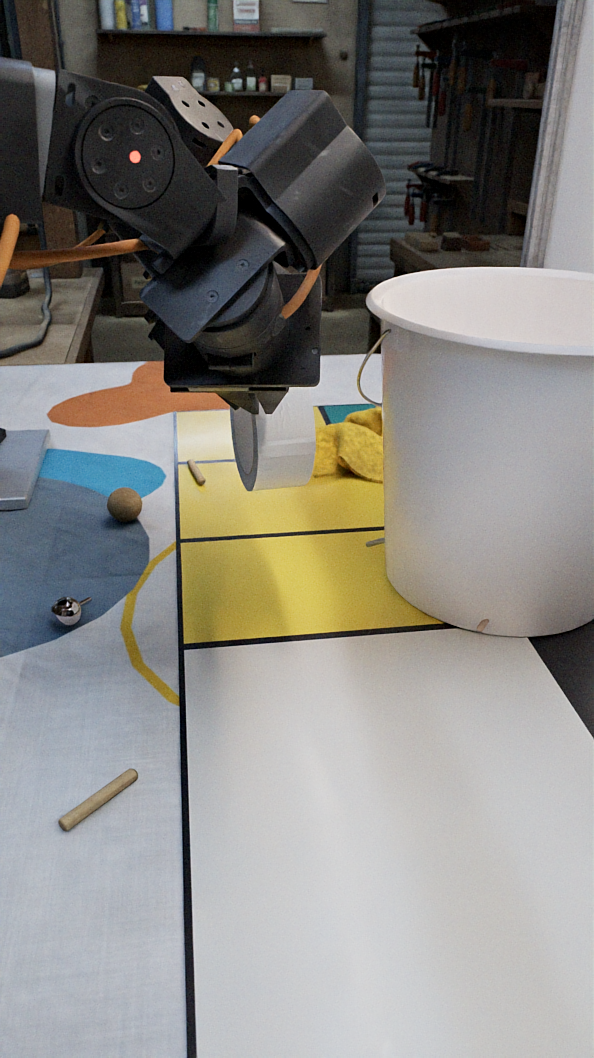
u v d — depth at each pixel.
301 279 0.512
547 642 0.680
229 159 0.416
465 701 0.614
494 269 0.764
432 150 3.807
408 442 0.647
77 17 4.852
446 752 0.566
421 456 0.639
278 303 0.449
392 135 5.396
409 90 5.277
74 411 1.159
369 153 0.410
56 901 0.463
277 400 0.576
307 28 5.063
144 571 0.779
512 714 0.601
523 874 0.479
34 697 0.617
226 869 0.480
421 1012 0.407
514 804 0.526
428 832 0.505
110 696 0.619
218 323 0.417
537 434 0.577
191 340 0.412
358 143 0.407
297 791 0.534
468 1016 0.405
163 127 0.357
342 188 0.411
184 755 0.561
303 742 0.574
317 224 0.414
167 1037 0.397
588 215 1.201
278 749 0.567
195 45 5.016
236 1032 0.397
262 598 0.735
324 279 5.272
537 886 0.472
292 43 5.074
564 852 0.493
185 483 0.946
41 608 0.722
